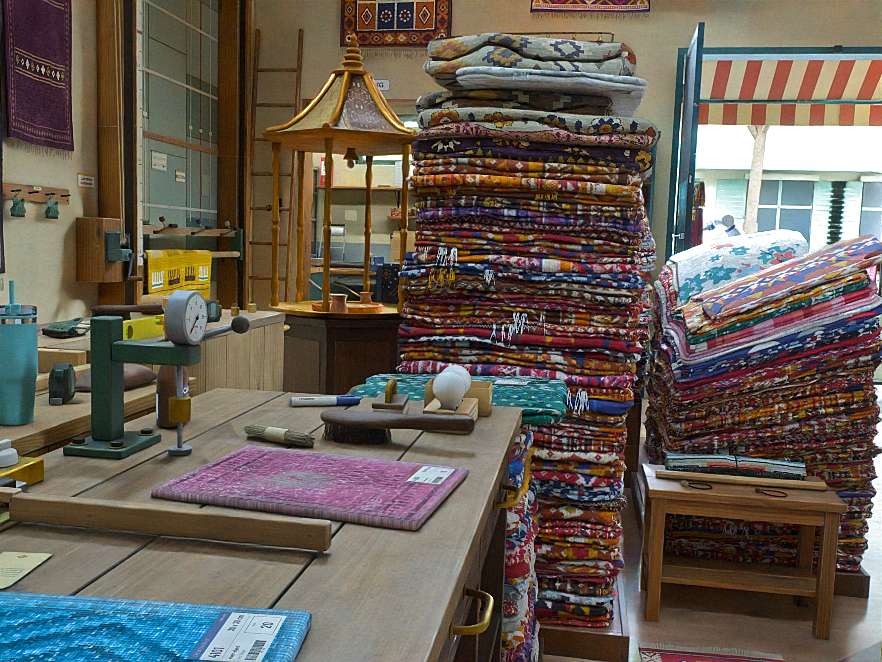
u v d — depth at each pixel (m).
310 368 3.412
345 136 3.239
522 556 1.825
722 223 7.393
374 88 3.453
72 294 4.425
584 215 2.252
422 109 2.481
